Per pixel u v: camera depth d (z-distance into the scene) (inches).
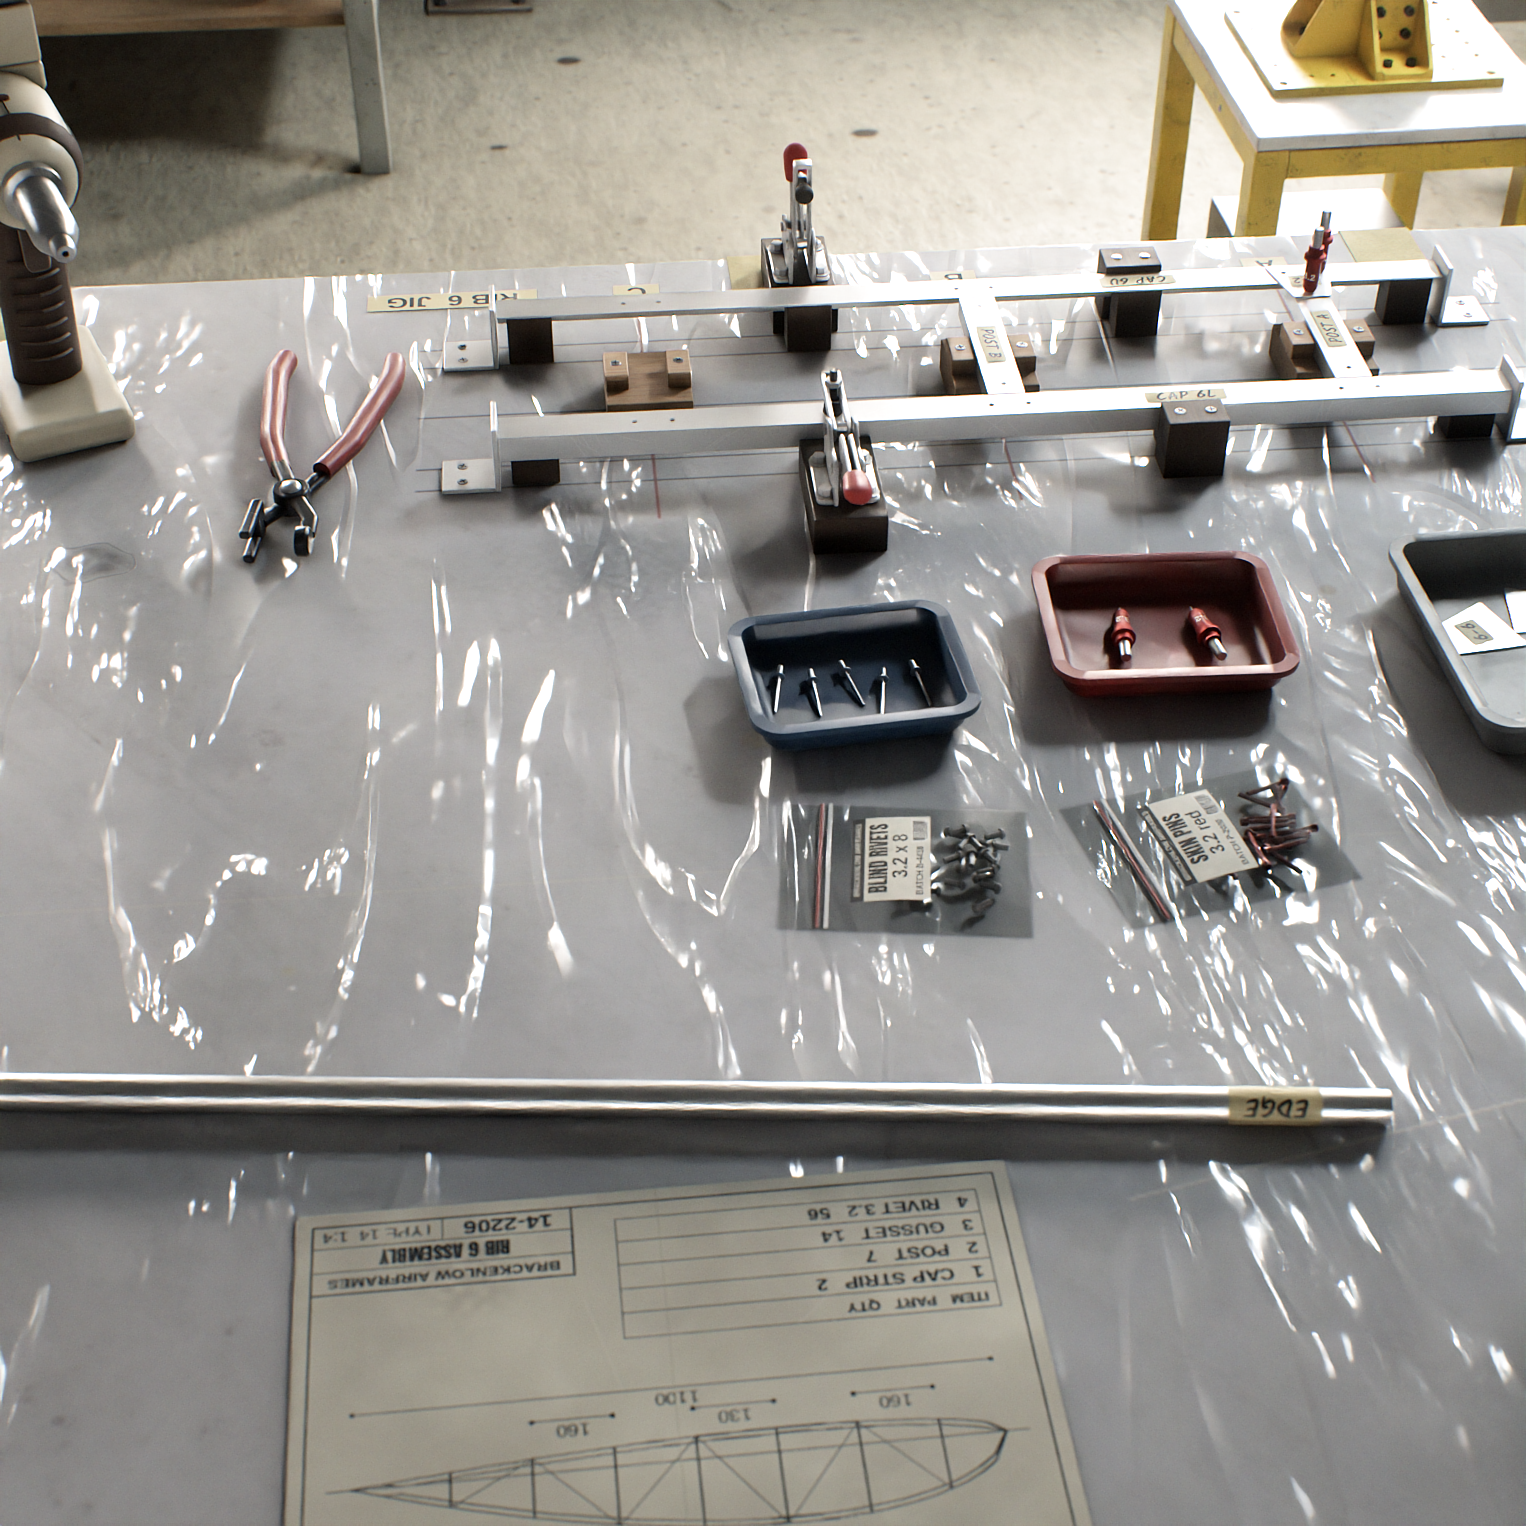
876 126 137.46
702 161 134.16
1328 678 51.44
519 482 56.88
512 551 54.88
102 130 136.88
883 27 147.60
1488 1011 44.08
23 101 52.80
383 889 46.46
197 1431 37.29
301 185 131.92
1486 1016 43.99
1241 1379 38.05
